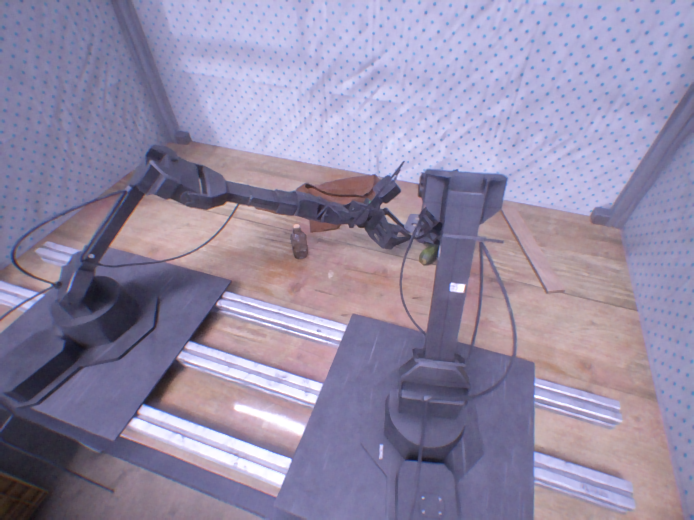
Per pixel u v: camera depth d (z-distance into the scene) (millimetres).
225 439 634
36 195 987
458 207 436
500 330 831
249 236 1035
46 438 1404
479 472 596
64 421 652
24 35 879
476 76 931
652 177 933
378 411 652
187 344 758
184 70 1181
